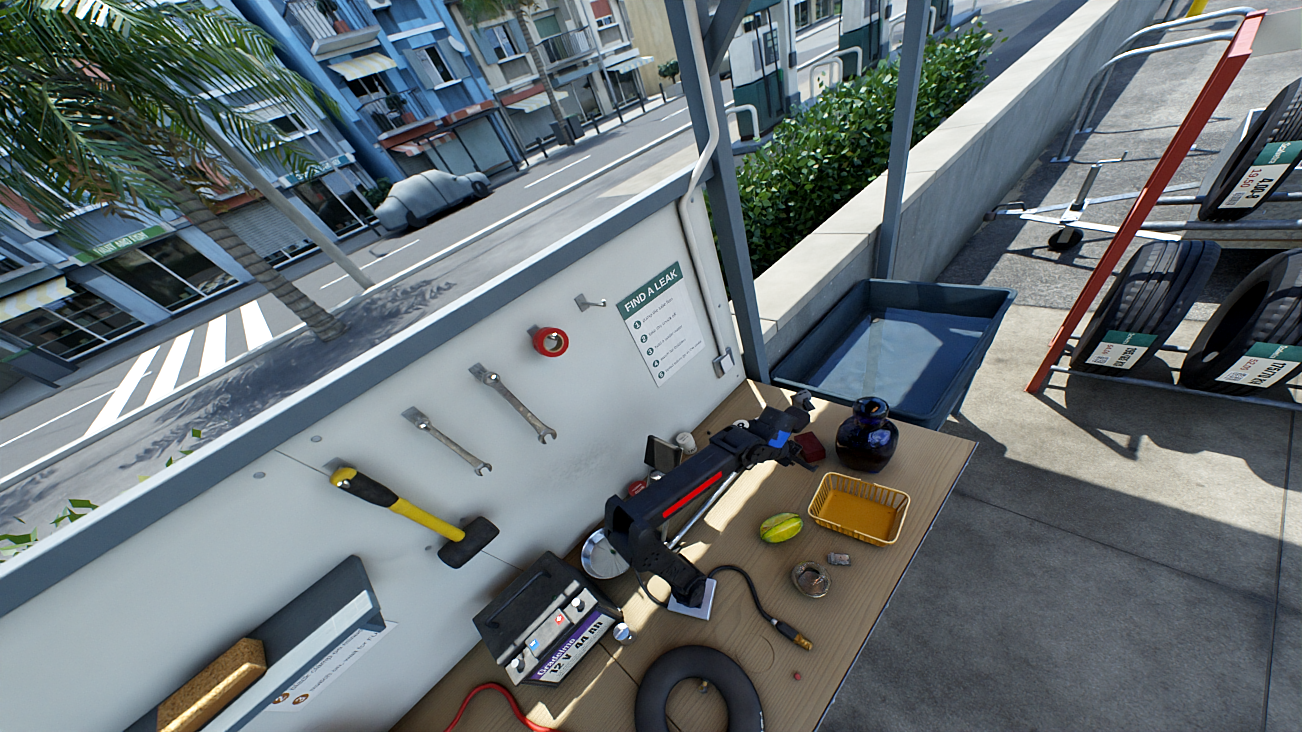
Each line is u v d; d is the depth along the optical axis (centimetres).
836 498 92.2
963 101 317.3
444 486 70.6
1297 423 147.5
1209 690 107.5
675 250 87.5
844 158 238.2
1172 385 160.1
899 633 136.7
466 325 59.7
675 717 71.1
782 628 74.7
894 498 83.6
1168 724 105.3
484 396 69.2
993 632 129.5
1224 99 342.5
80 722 48.6
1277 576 119.7
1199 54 431.1
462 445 69.9
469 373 65.7
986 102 242.1
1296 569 119.5
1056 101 326.1
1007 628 129.2
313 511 57.5
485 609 80.4
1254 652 110.0
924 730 117.9
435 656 84.9
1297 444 142.7
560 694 79.4
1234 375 134.9
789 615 77.6
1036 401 185.6
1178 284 134.8
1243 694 105.3
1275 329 124.1
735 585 84.9
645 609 86.8
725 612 81.5
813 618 76.0
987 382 201.4
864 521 86.4
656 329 92.8
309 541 58.7
